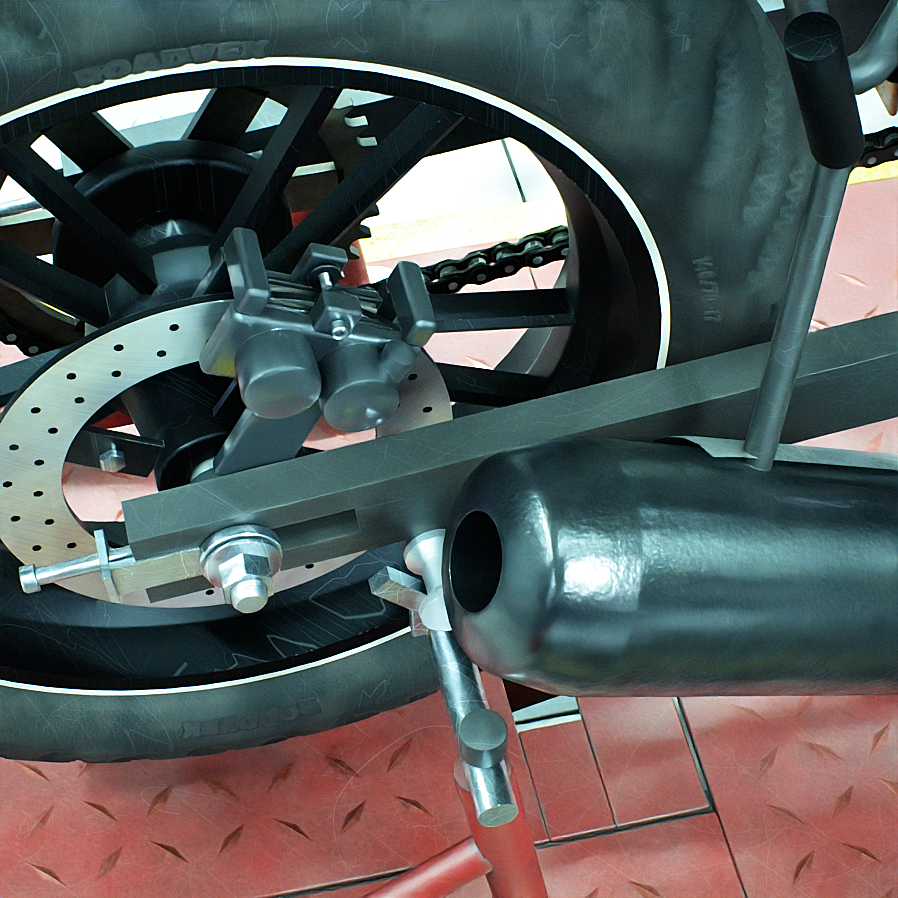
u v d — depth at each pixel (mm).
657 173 1013
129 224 1145
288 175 1045
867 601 995
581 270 1138
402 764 1374
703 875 1325
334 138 1166
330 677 1272
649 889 1319
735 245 1058
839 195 919
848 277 1619
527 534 934
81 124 1121
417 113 1056
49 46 881
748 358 1054
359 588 1268
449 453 1039
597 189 1033
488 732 1029
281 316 989
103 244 1052
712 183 1024
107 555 1044
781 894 1317
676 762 1374
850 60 893
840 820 1347
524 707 1874
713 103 998
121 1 880
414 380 1065
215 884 1323
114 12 879
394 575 1059
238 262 981
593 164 1020
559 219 2353
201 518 1031
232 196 1146
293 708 1273
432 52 929
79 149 1133
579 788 1363
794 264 941
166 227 1134
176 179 1129
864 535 998
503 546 941
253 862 1332
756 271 1085
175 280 1083
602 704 1400
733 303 1090
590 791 1362
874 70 892
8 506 1068
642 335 1118
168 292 1081
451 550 977
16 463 1046
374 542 1067
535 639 934
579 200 1086
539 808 1355
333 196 1085
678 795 1359
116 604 1254
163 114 2454
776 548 971
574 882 1323
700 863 1330
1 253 1055
